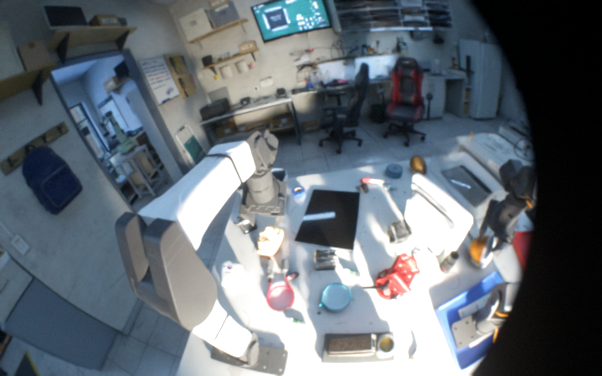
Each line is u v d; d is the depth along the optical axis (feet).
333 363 0.952
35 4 2.015
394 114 6.071
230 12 7.048
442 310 0.808
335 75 8.407
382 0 4.509
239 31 8.161
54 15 2.398
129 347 3.722
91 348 3.250
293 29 7.369
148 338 3.892
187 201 0.644
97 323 3.722
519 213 0.397
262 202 1.460
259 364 1.137
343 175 2.652
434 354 0.609
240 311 1.642
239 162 0.923
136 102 7.151
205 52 9.223
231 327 0.881
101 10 4.077
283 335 1.321
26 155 2.470
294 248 2.025
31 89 2.615
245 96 10.441
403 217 1.687
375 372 0.770
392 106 6.447
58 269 2.988
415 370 0.611
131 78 10.412
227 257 2.254
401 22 4.825
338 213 2.127
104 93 11.980
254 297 1.721
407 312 0.991
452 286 0.887
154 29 6.775
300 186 2.735
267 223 2.480
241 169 0.940
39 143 2.895
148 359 3.379
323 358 1.013
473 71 4.111
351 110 6.368
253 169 1.010
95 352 3.294
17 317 1.946
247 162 0.961
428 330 0.777
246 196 1.630
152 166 13.238
